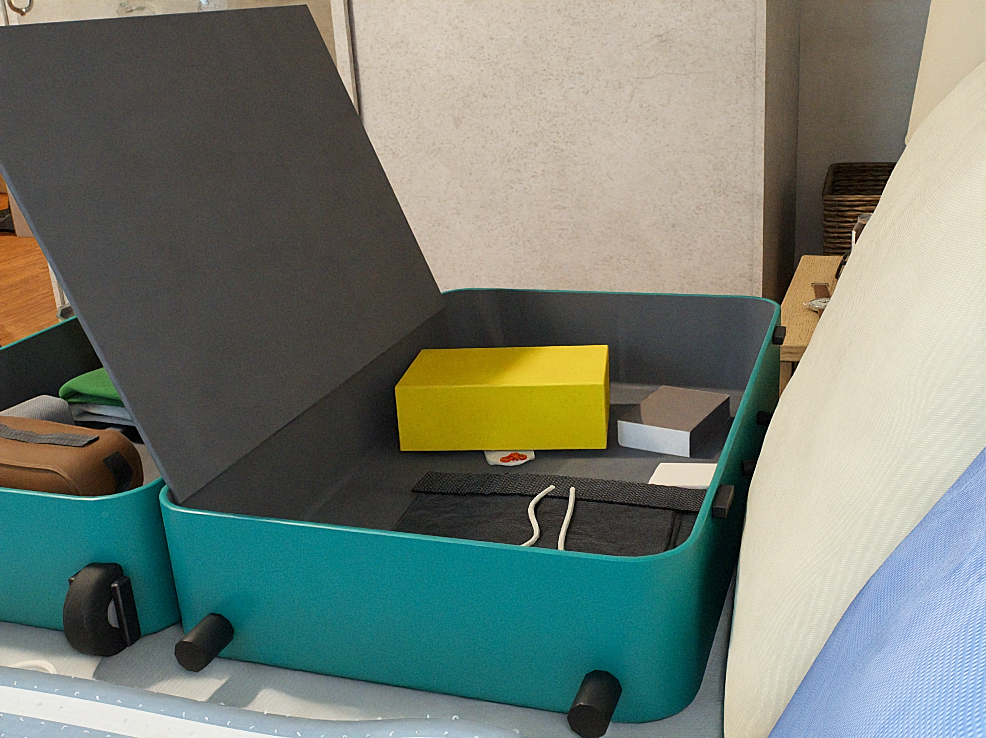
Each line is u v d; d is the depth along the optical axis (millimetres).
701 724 645
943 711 165
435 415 991
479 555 629
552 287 2367
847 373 549
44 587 759
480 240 2389
